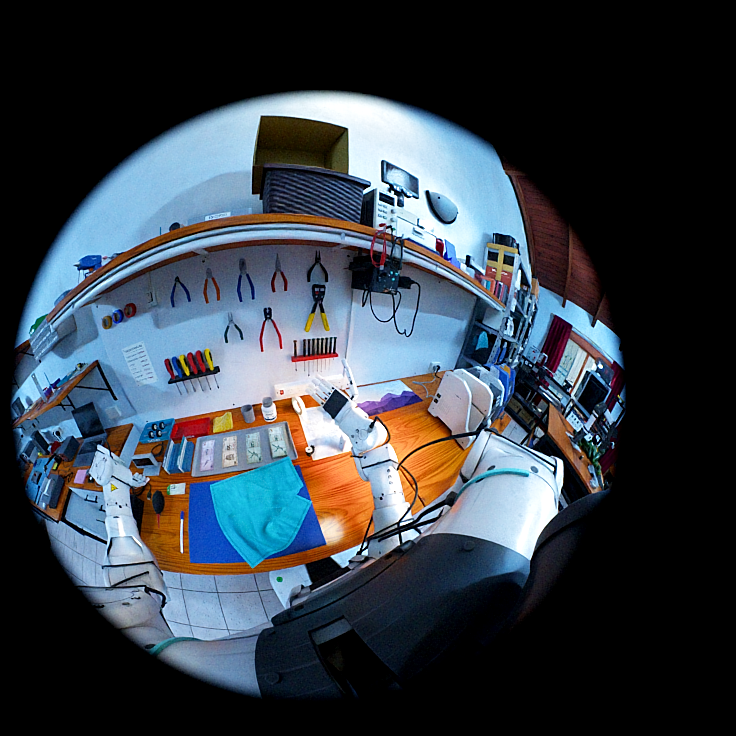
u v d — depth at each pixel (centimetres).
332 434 73.2
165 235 16.9
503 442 12.5
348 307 71.8
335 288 64.7
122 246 19.5
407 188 25.9
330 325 74.8
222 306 54.5
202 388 71.1
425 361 112.5
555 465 5.2
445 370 130.3
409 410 86.7
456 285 77.2
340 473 58.5
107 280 14.7
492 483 6.9
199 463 56.4
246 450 63.4
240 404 84.1
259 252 46.8
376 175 31.4
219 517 41.4
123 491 19.6
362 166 27.7
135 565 9.2
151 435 60.1
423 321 89.6
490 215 39.5
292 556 35.2
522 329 110.4
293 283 58.5
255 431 72.5
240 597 52.4
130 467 45.8
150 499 38.8
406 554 6.6
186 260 38.0
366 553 60.2
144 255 17.4
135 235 20.3
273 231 27.6
